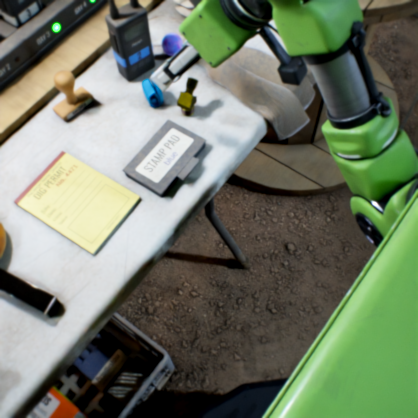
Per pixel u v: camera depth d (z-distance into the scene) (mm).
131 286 660
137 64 793
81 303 633
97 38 844
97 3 868
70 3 816
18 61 789
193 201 703
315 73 488
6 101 782
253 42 850
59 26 822
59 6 810
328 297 1388
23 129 776
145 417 1251
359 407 116
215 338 1344
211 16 488
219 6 493
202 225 1514
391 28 1900
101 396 1267
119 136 762
